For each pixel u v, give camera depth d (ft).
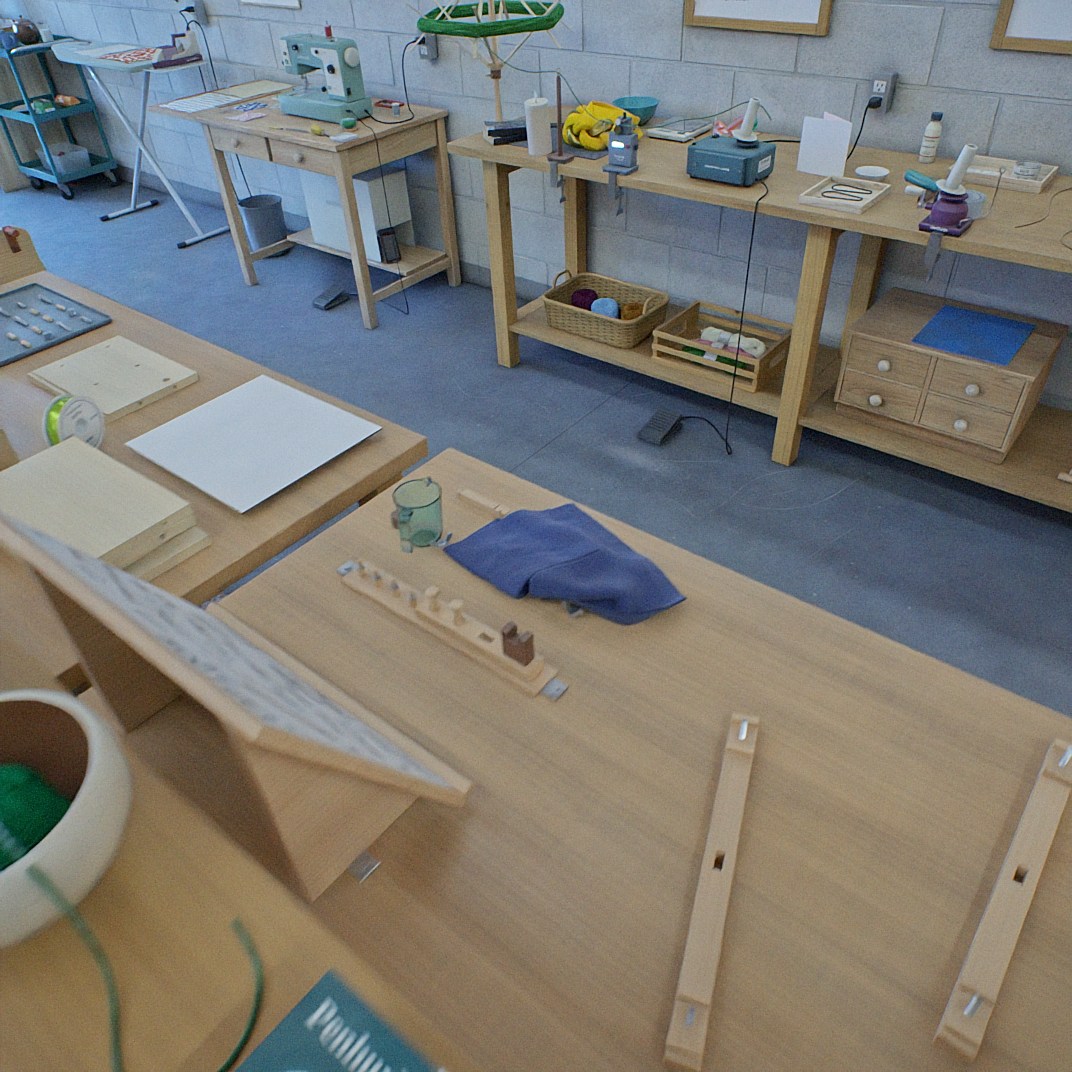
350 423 4.562
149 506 3.790
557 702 3.092
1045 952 2.338
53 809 1.587
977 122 7.768
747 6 8.445
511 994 2.314
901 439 8.249
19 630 3.508
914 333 7.849
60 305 6.012
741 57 8.782
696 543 8.078
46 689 2.072
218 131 11.810
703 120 9.171
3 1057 1.433
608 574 3.515
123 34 15.410
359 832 2.599
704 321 10.431
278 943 1.563
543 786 2.819
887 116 8.211
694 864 2.583
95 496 3.869
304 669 3.131
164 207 16.680
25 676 2.109
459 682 3.186
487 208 9.739
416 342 11.631
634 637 3.326
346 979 1.508
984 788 2.742
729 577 3.571
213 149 12.099
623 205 10.629
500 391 10.488
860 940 2.385
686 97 9.378
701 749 2.906
